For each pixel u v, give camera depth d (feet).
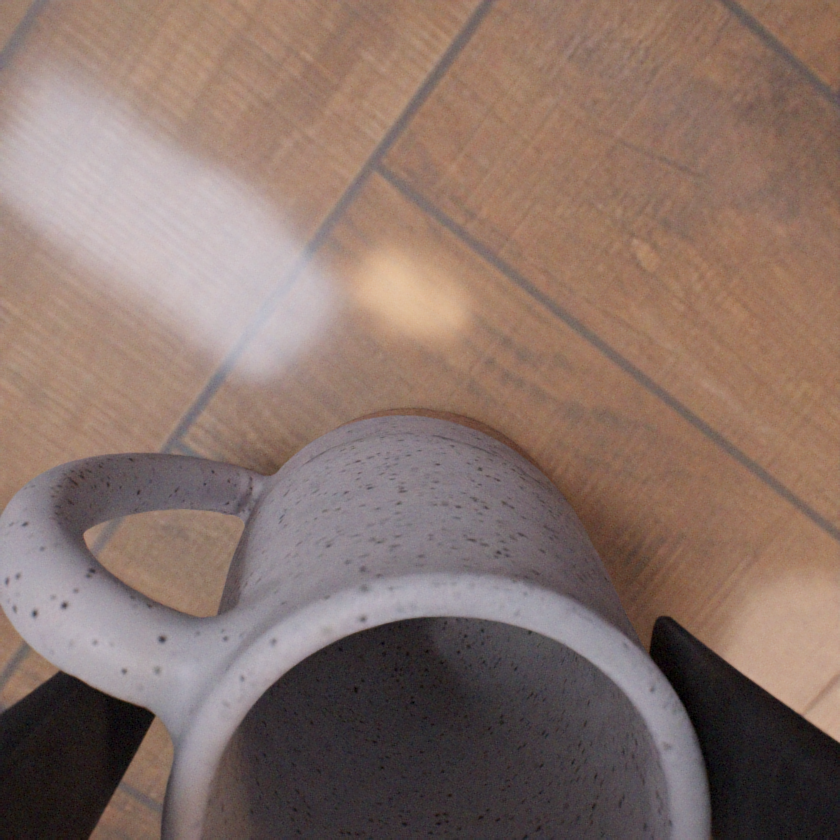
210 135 0.621
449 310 0.651
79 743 0.276
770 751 0.261
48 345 0.637
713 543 0.694
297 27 0.613
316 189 0.631
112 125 0.615
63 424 0.647
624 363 0.666
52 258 0.627
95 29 0.605
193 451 0.656
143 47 0.608
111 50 0.608
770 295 0.664
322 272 0.641
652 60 0.631
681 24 0.628
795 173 0.651
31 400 0.642
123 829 0.701
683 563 0.695
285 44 0.614
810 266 0.663
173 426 0.652
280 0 0.609
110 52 0.608
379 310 0.648
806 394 0.679
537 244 0.647
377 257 0.641
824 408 0.681
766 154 0.647
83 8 0.602
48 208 0.622
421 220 0.639
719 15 0.629
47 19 0.602
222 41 0.611
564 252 0.649
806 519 0.695
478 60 0.624
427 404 0.661
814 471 0.689
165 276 0.634
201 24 0.608
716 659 0.321
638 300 0.659
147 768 0.694
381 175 0.632
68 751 0.267
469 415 0.665
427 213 0.639
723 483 0.686
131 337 0.640
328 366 0.652
